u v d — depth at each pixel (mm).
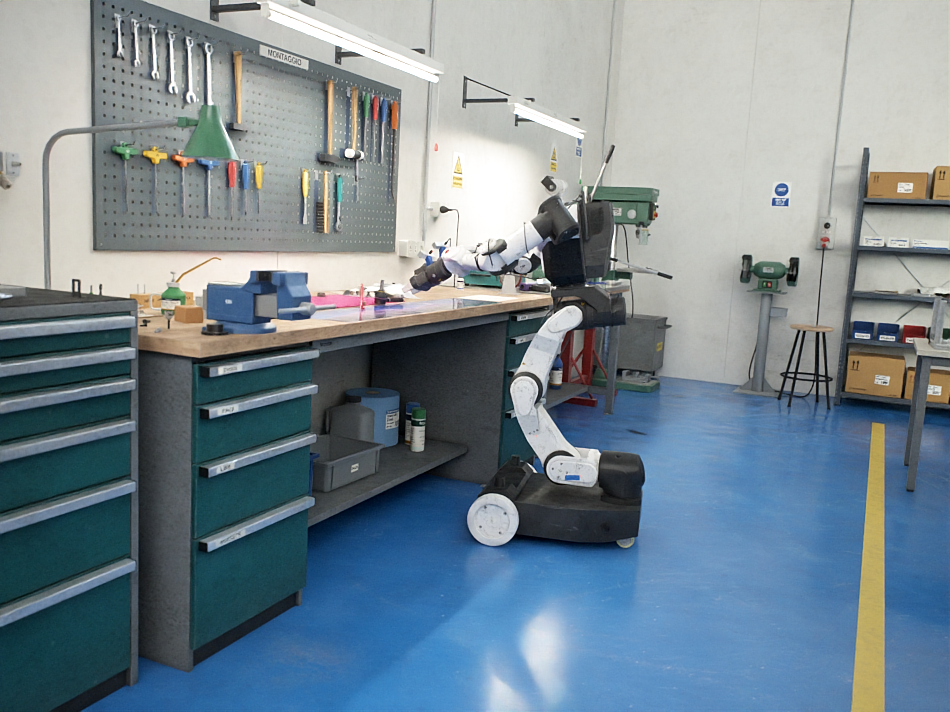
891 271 6992
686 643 2639
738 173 7411
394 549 3277
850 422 6205
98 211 2793
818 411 6562
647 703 2285
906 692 2420
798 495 4292
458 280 4519
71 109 2680
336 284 4082
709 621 2802
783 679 2453
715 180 7497
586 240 3320
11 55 2483
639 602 2918
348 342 2817
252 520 2444
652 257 7799
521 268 3711
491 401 4109
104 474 2076
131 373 2117
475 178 5317
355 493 3348
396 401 4095
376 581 2973
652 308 7848
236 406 2297
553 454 3487
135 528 2185
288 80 3581
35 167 2589
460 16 4913
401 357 4294
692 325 7712
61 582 1998
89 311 1985
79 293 2036
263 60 3429
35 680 1963
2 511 1851
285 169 3625
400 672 2374
